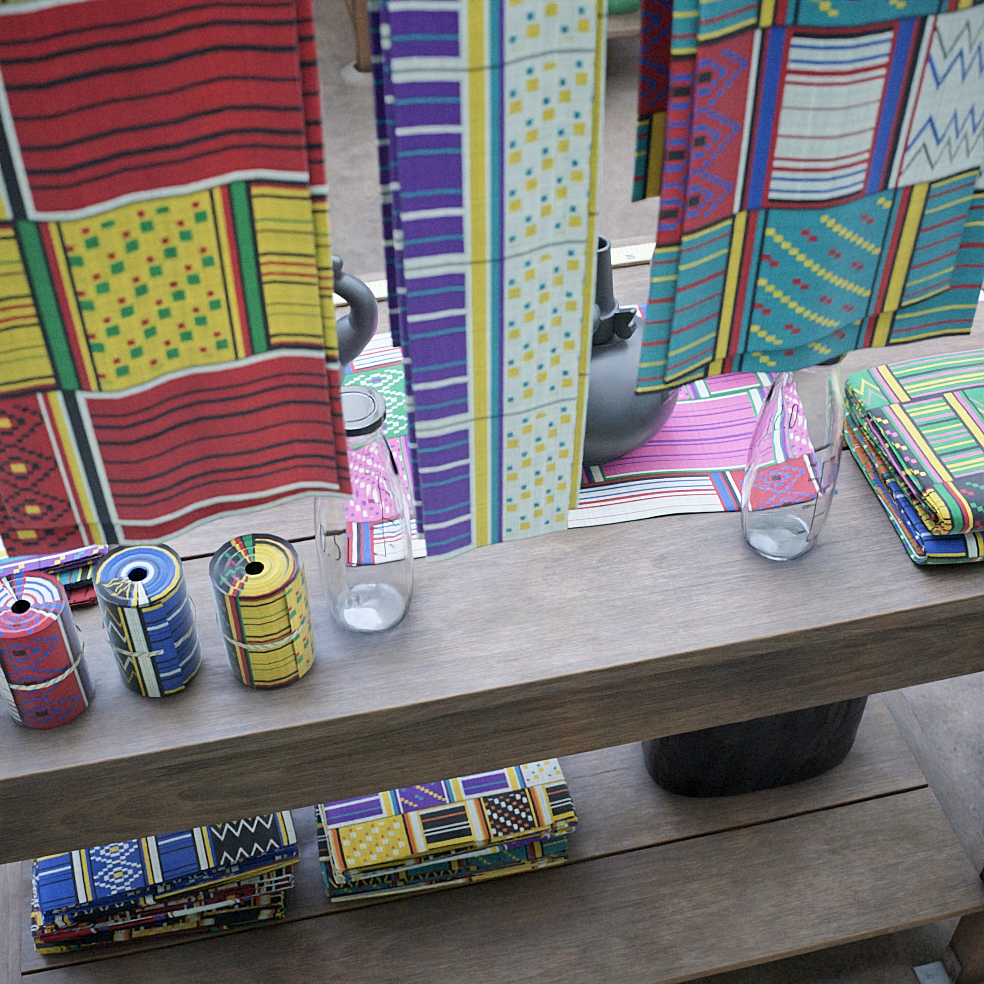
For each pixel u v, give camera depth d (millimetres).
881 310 744
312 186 609
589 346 717
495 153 617
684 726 1163
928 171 684
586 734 1138
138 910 1462
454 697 1026
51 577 978
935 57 637
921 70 640
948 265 733
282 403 695
